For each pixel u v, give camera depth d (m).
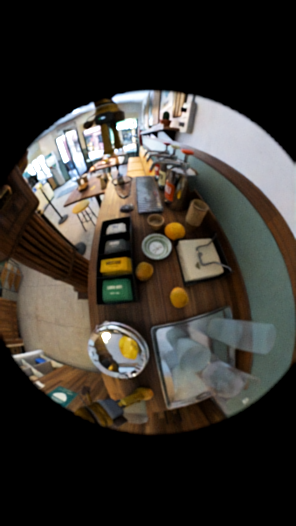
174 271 0.322
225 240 0.299
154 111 0.362
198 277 0.270
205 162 0.271
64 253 0.516
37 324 0.789
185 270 0.297
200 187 0.381
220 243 0.328
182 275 0.314
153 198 0.445
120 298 0.249
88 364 0.738
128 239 0.352
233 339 0.220
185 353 0.223
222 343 0.230
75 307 1.030
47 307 0.951
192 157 0.338
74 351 0.780
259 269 0.187
